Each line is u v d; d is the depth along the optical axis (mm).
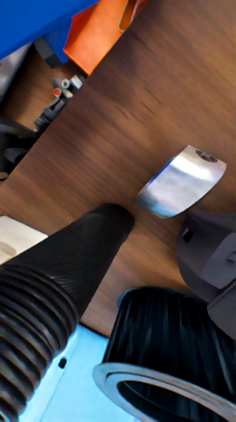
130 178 84
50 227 119
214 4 51
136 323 88
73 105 78
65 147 88
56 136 87
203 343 75
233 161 67
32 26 54
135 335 81
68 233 52
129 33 61
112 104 72
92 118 78
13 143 194
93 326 156
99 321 149
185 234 74
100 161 85
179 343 75
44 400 107
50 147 91
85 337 148
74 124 82
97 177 90
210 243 53
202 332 82
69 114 80
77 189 97
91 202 98
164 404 88
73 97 77
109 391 86
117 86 69
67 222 111
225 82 58
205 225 56
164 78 63
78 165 90
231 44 54
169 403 88
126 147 78
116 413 109
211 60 57
